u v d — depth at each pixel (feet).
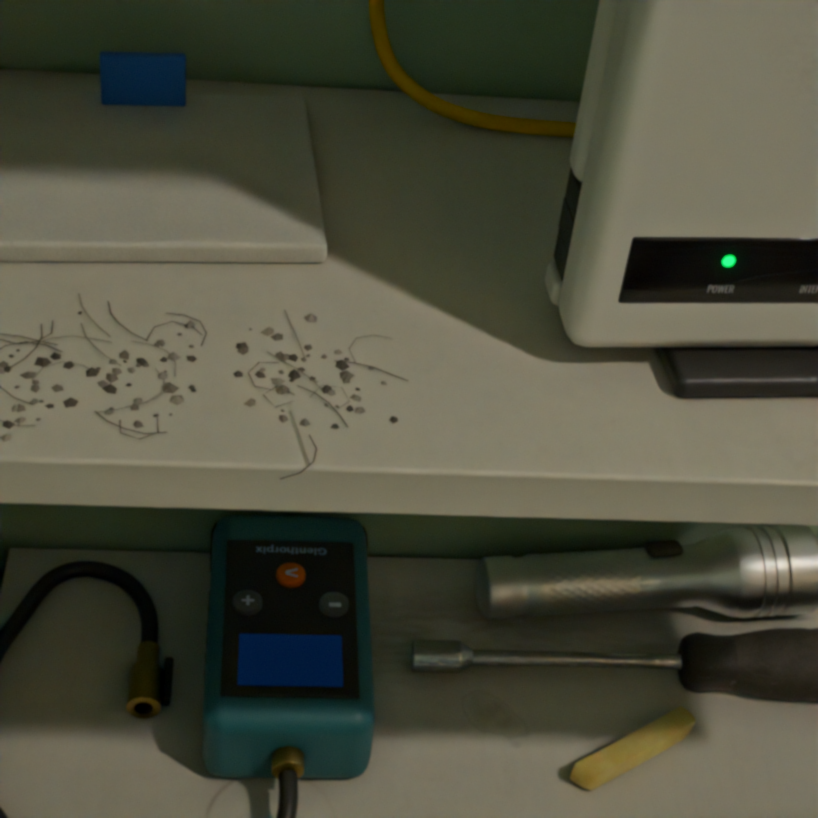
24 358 1.456
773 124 1.351
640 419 1.477
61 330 1.498
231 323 1.532
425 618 2.393
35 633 2.296
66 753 2.137
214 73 1.913
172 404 1.429
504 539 2.492
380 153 1.810
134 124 1.756
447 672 2.294
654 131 1.340
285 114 1.806
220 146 1.738
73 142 1.714
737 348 1.536
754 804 2.182
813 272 1.466
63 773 2.112
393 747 2.198
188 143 1.736
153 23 1.864
